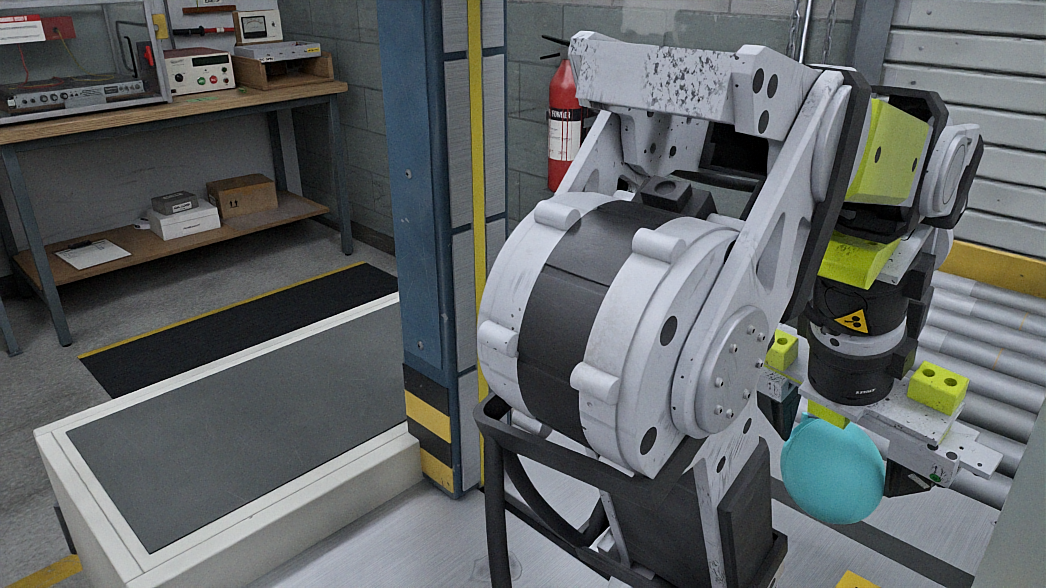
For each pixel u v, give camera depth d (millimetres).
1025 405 868
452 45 519
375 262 3482
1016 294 1117
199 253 3596
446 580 606
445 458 677
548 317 212
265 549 604
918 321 517
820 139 216
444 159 551
